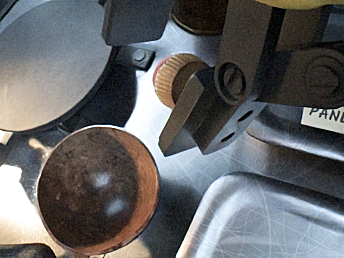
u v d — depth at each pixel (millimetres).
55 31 400
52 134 361
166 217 249
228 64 66
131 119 334
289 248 152
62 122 322
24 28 434
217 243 171
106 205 263
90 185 274
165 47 383
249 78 57
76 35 378
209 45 359
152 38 141
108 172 278
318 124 191
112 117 346
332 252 143
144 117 330
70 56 357
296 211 163
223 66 66
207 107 78
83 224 238
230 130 80
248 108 73
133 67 382
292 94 53
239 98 63
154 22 133
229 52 62
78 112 369
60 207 242
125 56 389
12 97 350
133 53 380
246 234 168
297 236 155
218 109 76
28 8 575
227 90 67
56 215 231
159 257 226
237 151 265
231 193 188
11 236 286
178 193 261
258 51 54
